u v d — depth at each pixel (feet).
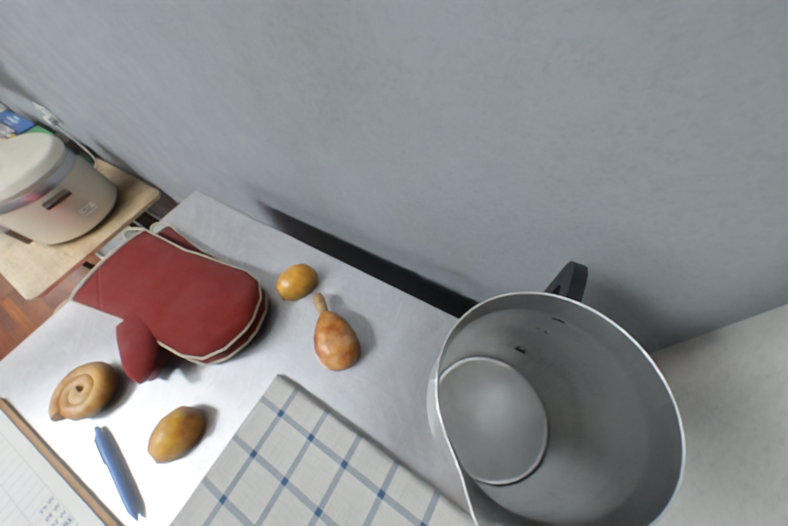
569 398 0.929
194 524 1.047
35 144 3.378
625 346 0.614
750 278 0.769
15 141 3.462
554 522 0.543
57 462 1.221
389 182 1.259
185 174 2.875
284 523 1.024
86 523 1.096
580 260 1.033
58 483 1.177
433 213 1.267
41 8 1.696
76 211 3.577
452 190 1.095
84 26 1.595
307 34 0.895
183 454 1.179
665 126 0.613
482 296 1.627
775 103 0.509
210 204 1.939
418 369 1.250
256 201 2.386
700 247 0.774
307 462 1.109
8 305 6.522
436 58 0.749
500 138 0.830
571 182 0.821
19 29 2.148
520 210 0.998
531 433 1.079
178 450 1.150
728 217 0.684
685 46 0.512
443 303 2.001
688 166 0.647
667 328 1.071
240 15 0.973
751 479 0.672
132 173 4.384
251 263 1.648
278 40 0.971
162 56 1.420
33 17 1.853
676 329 1.051
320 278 1.542
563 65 0.623
